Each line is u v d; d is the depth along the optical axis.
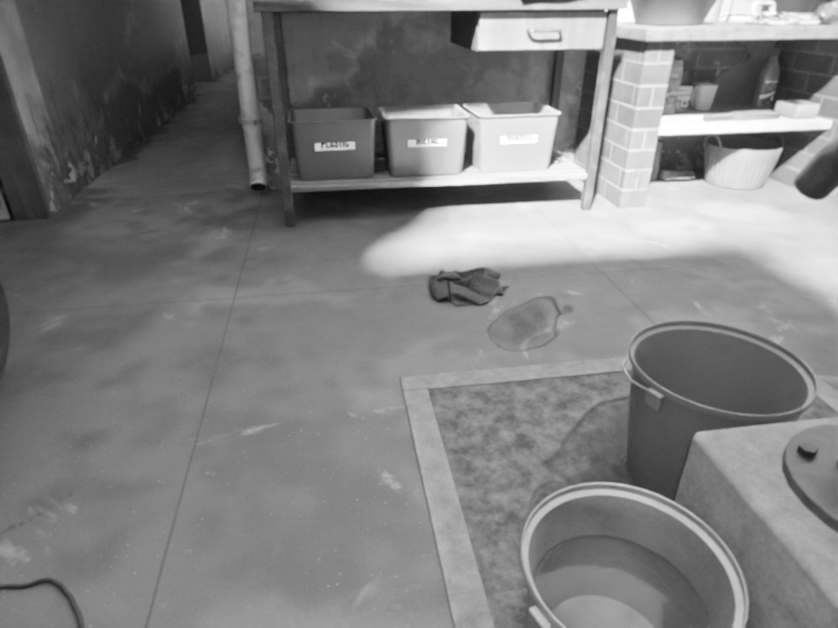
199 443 1.241
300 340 1.609
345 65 2.654
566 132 2.955
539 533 0.775
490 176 2.465
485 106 2.651
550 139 2.478
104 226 2.410
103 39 3.289
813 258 2.092
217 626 0.881
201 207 2.621
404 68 2.697
